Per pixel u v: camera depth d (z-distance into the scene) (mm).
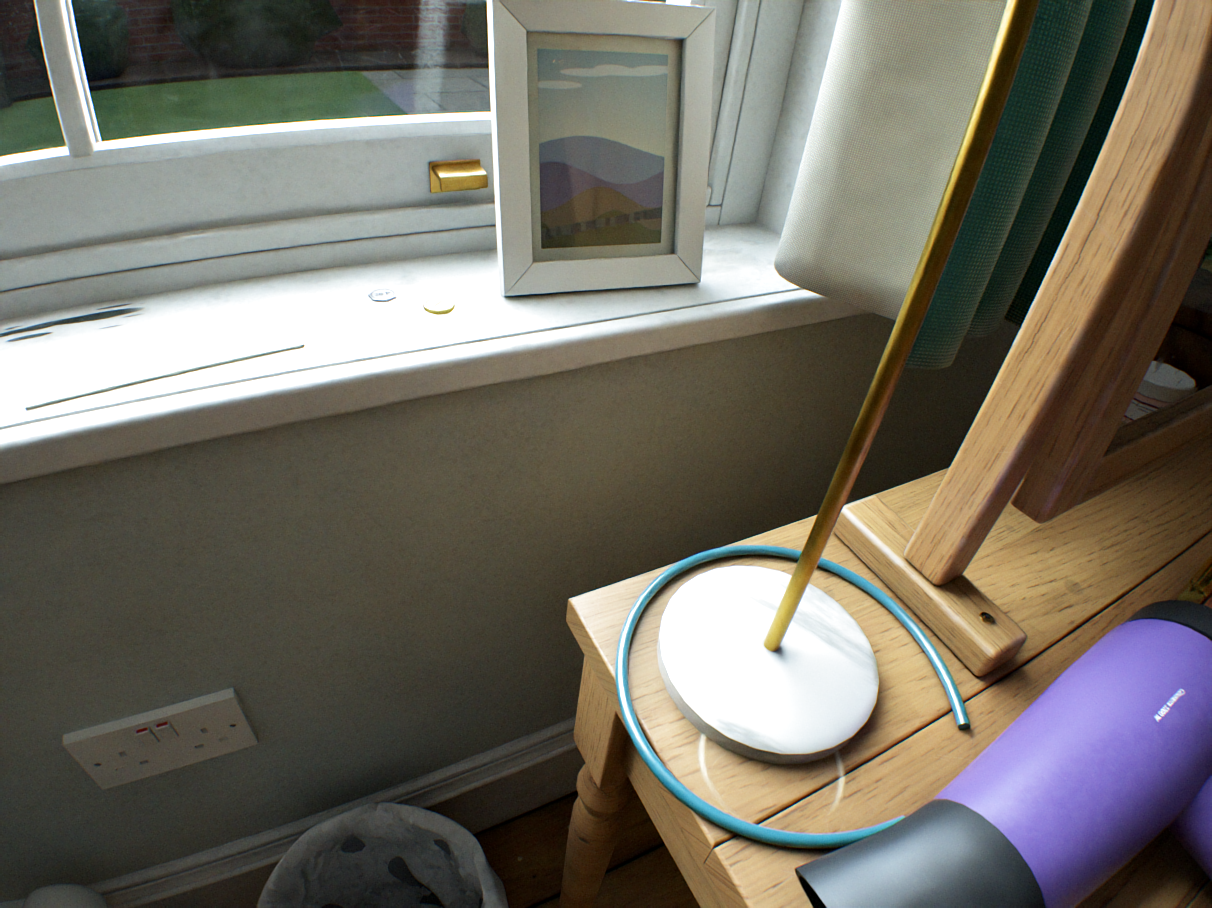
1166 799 220
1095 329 255
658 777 280
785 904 245
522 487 576
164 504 432
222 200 486
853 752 298
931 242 197
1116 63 378
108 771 543
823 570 387
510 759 844
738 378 618
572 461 585
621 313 515
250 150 475
